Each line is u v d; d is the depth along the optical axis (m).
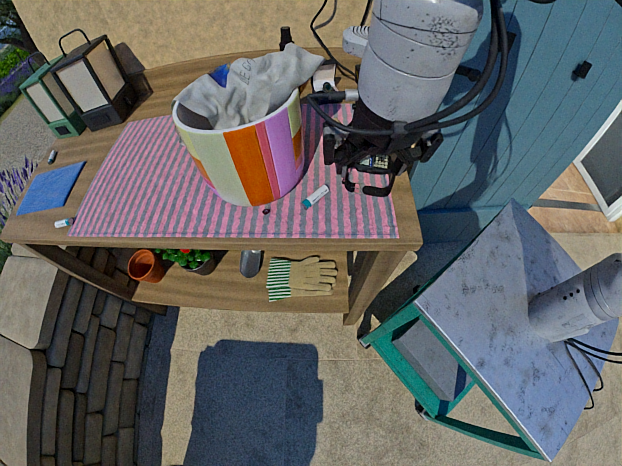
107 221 0.385
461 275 0.431
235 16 0.465
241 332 1.096
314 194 0.377
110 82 0.477
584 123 0.552
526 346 0.357
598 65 0.369
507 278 0.423
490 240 0.464
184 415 0.907
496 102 0.536
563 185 1.494
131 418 0.831
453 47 0.120
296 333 1.092
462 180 0.823
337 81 0.571
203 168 0.310
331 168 0.422
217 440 0.861
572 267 0.423
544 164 0.742
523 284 0.415
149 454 0.800
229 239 0.363
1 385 0.387
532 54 0.403
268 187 0.341
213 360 1.033
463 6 0.095
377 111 0.193
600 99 0.459
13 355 0.443
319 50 0.529
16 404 0.371
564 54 0.378
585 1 0.245
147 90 0.592
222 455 0.829
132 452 0.766
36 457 0.334
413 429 0.869
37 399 0.423
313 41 0.528
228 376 1.000
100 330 0.769
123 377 0.860
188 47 0.521
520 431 0.303
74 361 0.615
